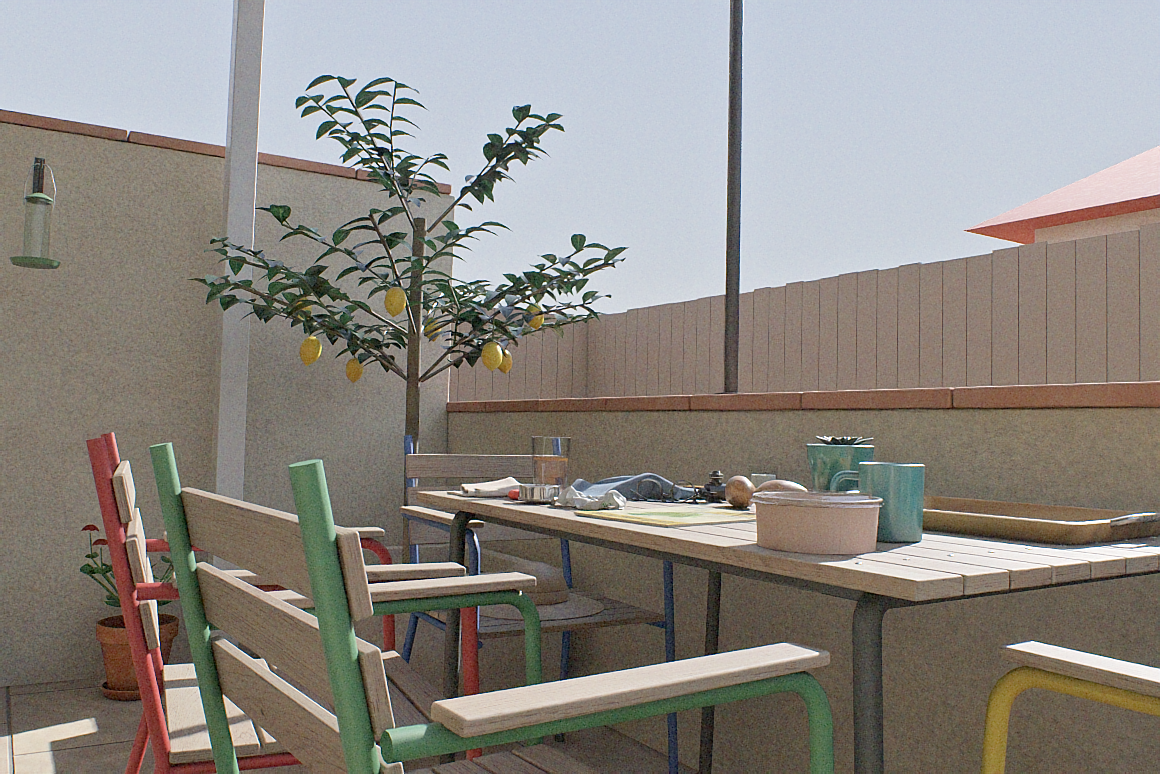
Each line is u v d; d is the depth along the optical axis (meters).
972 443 1.759
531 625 1.258
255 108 3.183
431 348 3.742
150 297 3.190
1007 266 4.574
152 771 2.264
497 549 3.368
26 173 2.995
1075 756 1.560
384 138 2.677
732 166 2.459
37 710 2.700
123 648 2.820
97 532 3.085
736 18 2.475
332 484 3.515
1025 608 1.651
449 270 3.792
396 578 1.272
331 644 0.620
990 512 1.544
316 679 0.718
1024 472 1.666
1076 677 0.819
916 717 1.834
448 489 2.377
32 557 2.981
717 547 1.097
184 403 3.241
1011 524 1.216
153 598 1.164
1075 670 0.819
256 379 3.375
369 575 1.256
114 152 3.138
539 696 0.685
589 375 7.751
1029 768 1.628
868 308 5.303
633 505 1.660
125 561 1.168
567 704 0.677
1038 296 4.428
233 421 3.123
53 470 3.020
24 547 2.969
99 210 3.110
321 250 3.513
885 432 1.933
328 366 3.517
